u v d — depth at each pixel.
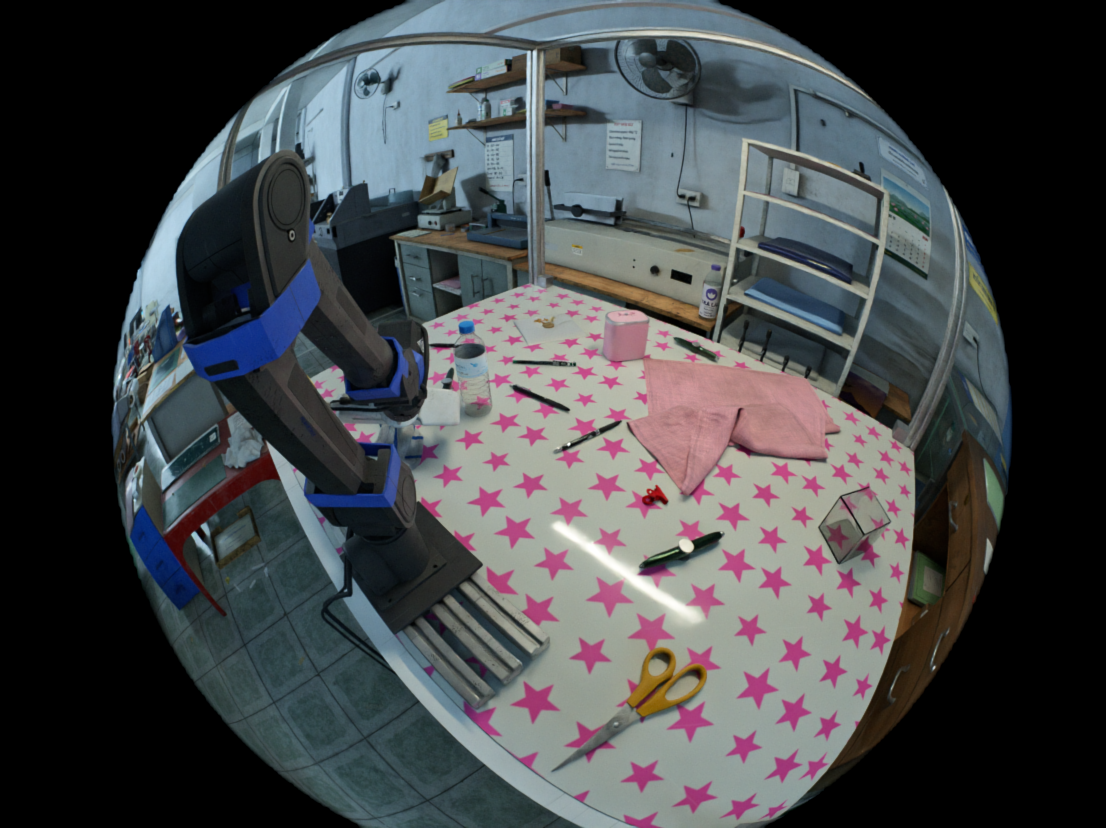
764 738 0.264
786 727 0.267
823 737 0.232
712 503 0.541
